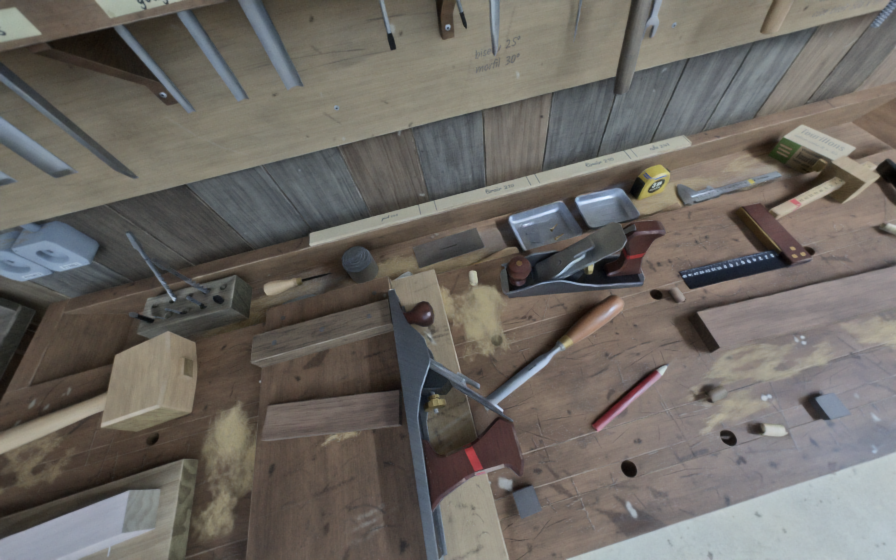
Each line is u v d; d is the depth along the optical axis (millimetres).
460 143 675
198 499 453
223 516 439
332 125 539
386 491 404
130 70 375
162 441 500
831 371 455
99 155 348
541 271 561
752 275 544
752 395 450
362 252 659
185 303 641
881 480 1042
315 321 510
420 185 739
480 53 506
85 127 455
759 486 397
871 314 483
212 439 494
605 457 429
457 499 407
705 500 395
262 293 702
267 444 448
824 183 589
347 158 639
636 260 518
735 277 539
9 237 582
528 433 454
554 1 473
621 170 727
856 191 572
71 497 445
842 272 530
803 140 704
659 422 444
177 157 518
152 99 448
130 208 610
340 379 486
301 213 719
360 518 392
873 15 674
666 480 410
